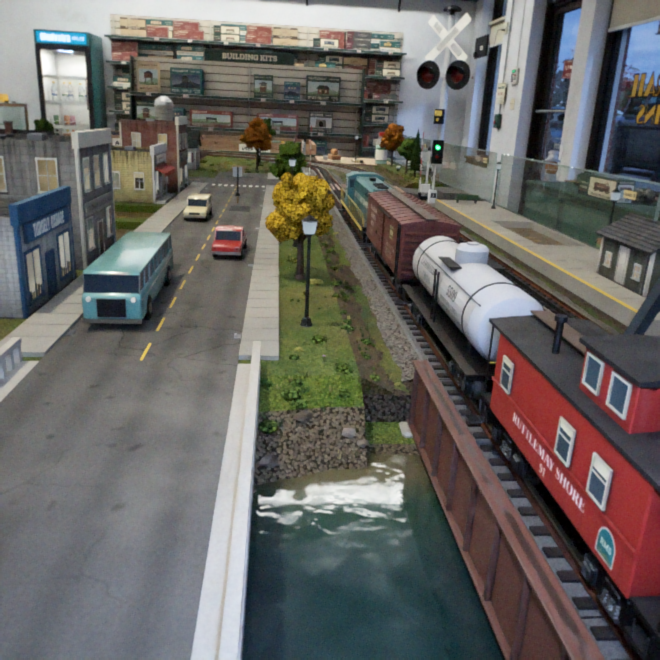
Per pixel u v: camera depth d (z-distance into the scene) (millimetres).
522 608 270
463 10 7987
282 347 542
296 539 368
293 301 675
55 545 285
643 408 244
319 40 7685
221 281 733
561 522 335
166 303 641
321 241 1013
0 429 382
